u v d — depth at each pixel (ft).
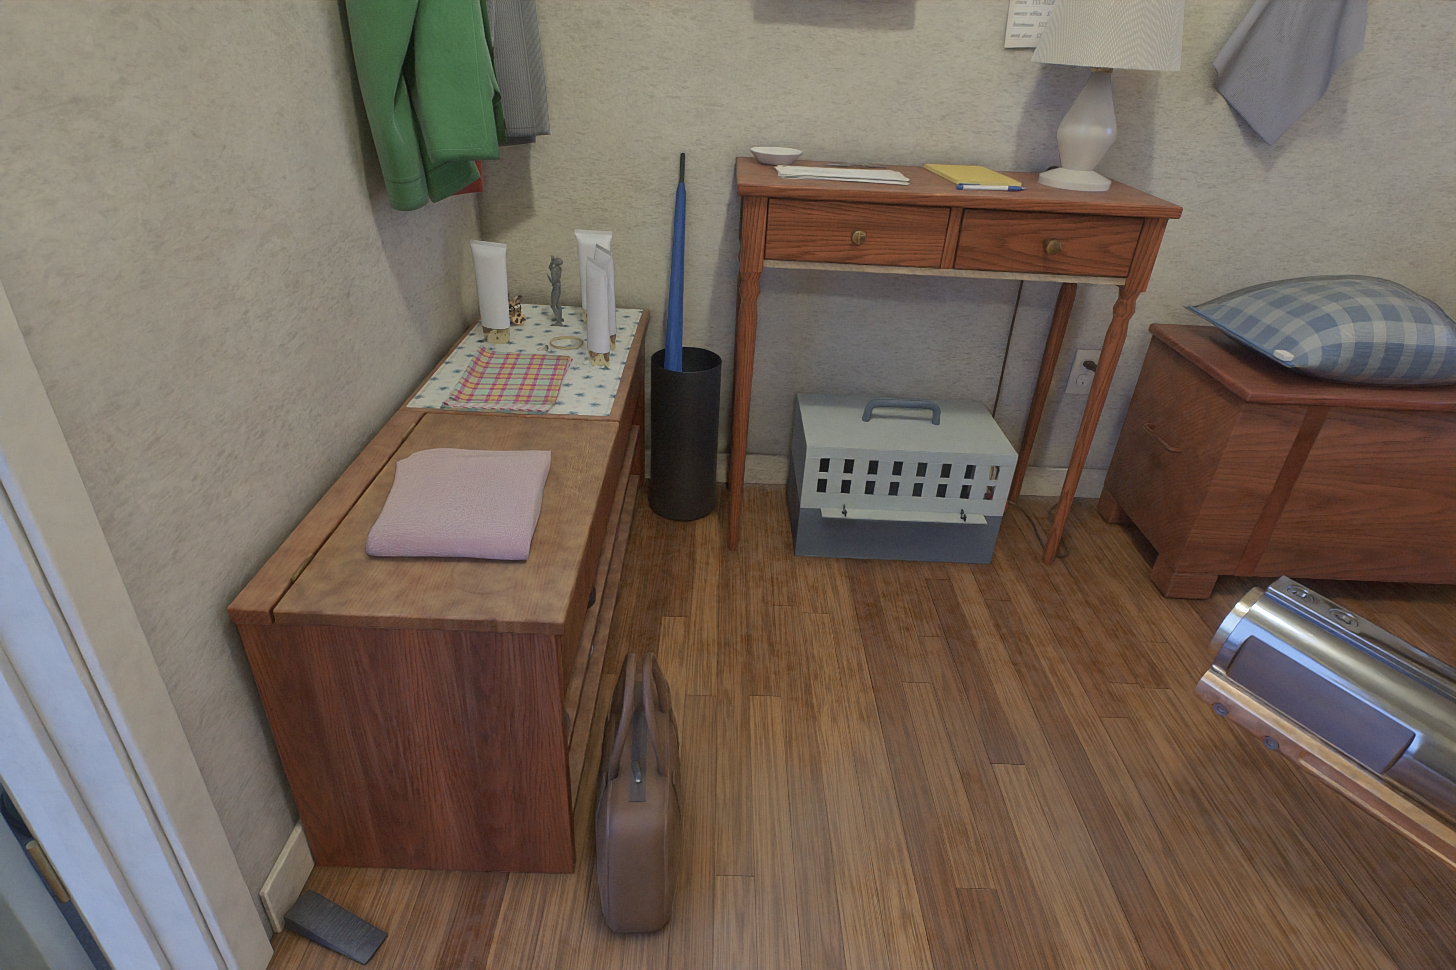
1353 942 3.553
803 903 3.580
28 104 1.995
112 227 2.288
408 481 3.478
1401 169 5.629
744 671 4.850
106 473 2.306
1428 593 5.943
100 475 2.284
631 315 5.893
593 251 5.408
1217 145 5.549
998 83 5.354
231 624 2.951
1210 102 5.414
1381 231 5.842
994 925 3.536
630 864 3.184
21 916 2.597
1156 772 4.334
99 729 2.342
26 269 2.010
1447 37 5.224
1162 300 6.097
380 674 3.034
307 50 3.309
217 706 2.888
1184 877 3.793
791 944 3.416
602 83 5.351
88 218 2.200
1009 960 3.405
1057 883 3.729
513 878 3.612
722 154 5.573
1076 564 6.037
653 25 5.183
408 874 3.603
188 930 2.843
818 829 3.916
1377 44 5.243
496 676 3.040
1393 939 3.575
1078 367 6.350
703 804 4.007
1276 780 4.329
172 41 2.502
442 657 2.992
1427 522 5.390
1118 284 4.948
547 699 3.100
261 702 3.177
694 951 3.369
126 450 2.382
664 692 3.603
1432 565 5.568
